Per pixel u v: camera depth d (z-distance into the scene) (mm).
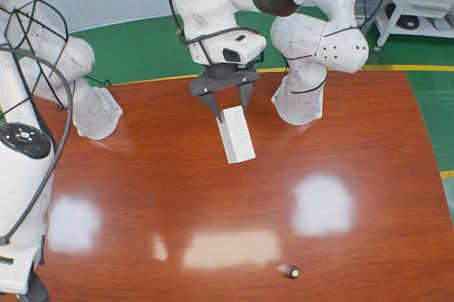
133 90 1020
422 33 1940
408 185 851
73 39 628
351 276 753
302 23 617
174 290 756
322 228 813
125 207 852
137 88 1023
